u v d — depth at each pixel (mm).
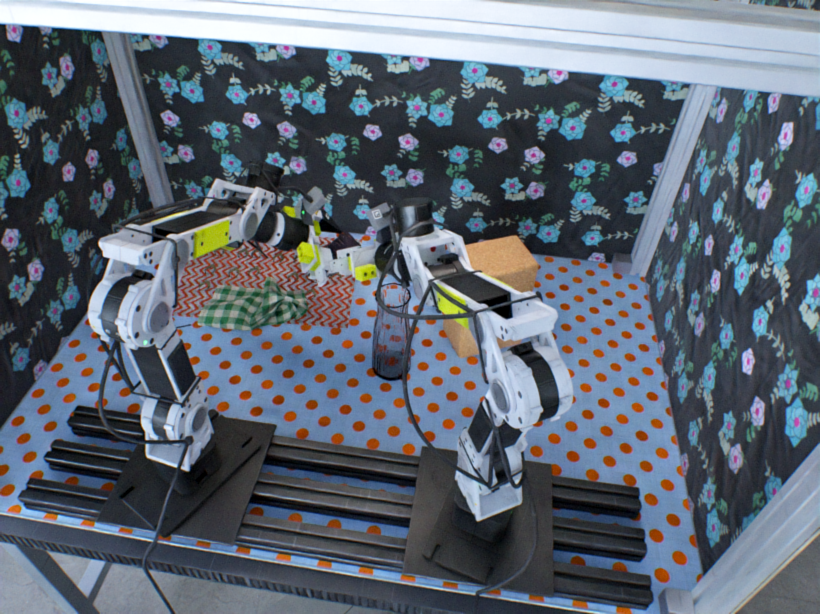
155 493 988
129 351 841
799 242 815
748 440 888
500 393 701
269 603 1620
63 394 1193
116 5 408
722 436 975
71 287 1293
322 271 1074
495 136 1360
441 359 1294
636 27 363
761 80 372
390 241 1033
